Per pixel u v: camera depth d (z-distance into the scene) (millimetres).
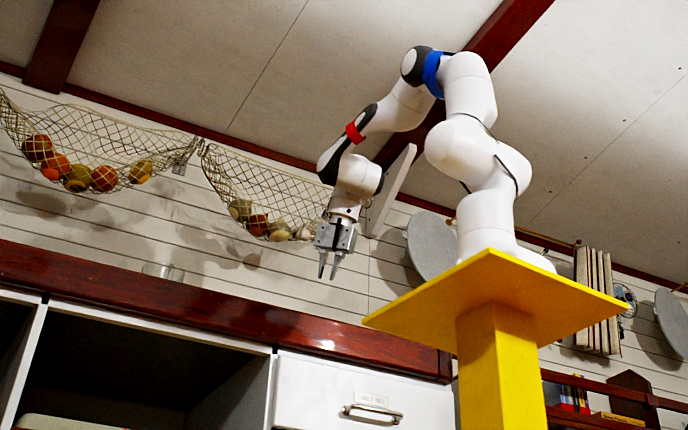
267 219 2381
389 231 2870
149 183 2459
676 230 3340
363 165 2059
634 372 2903
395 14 2455
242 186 2640
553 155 2957
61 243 2202
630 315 3308
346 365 1832
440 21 2488
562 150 2944
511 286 1316
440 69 1822
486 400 1268
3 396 1519
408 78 1848
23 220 2183
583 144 2932
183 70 2524
